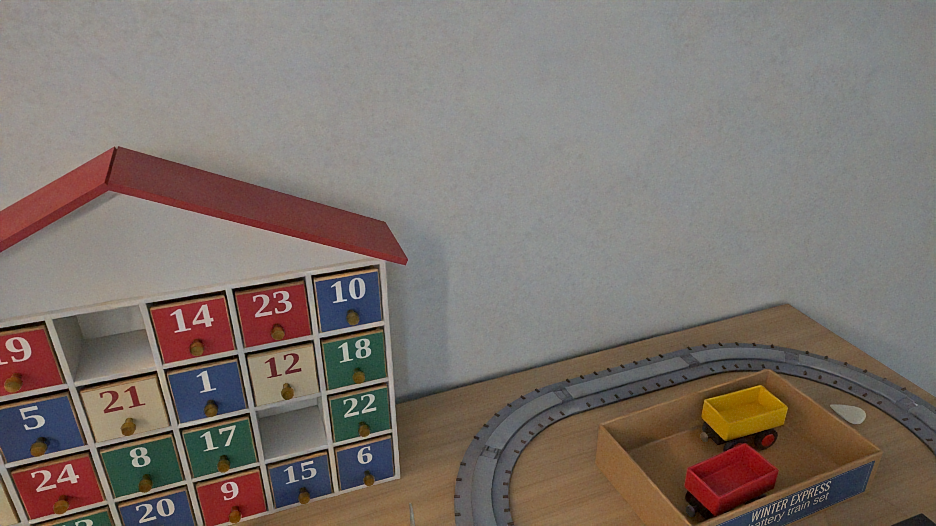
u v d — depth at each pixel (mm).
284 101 524
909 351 1018
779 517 528
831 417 592
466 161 605
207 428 499
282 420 570
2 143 468
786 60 693
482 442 618
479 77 576
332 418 534
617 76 627
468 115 587
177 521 526
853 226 846
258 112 521
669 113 667
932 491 576
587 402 664
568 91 614
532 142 623
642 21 612
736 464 561
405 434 635
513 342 719
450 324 677
